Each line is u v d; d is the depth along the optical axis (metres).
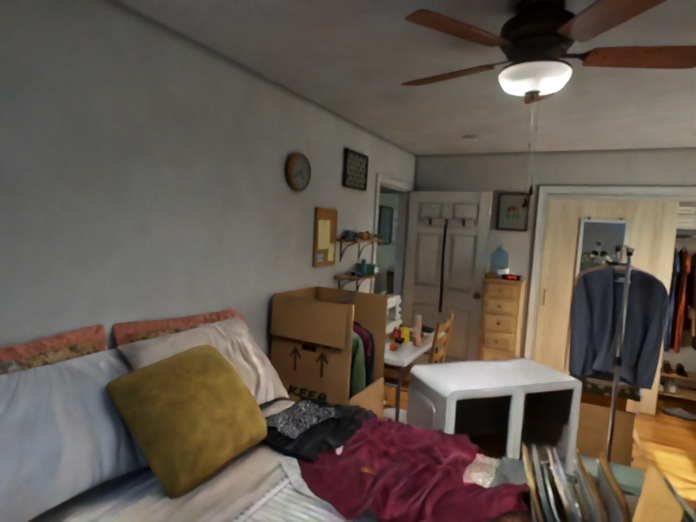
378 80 2.439
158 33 1.870
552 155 4.237
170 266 2.031
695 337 4.250
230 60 2.250
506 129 3.435
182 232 2.076
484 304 4.195
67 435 1.257
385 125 3.514
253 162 2.481
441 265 4.587
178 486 1.324
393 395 4.193
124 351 1.665
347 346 2.449
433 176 4.800
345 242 3.558
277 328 2.656
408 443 1.692
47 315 1.570
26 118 1.457
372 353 2.815
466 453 1.642
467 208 4.488
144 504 1.286
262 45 2.035
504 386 2.115
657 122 3.003
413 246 4.799
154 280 1.960
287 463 1.530
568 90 2.440
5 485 1.098
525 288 4.414
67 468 1.209
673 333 4.206
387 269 7.386
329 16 1.716
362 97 2.779
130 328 1.853
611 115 2.891
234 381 1.587
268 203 2.632
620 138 3.539
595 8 1.226
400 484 1.401
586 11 1.249
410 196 4.789
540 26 1.441
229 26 1.852
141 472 1.478
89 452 1.274
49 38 1.498
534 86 1.525
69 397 1.348
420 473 1.472
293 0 1.607
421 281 4.776
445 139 3.937
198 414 1.443
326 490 1.399
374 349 2.825
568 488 1.069
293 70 2.349
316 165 3.070
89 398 1.392
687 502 2.715
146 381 1.418
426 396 2.192
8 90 1.405
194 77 2.060
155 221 1.938
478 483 1.489
